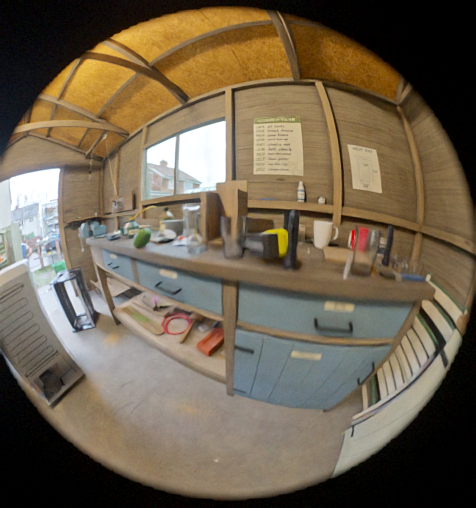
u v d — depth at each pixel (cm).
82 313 114.6
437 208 21.8
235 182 63.6
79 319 105.9
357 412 30.2
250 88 64.3
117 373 66.5
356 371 30.2
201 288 48.6
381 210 57.3
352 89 32.1
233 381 58.5
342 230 67.2
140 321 102.7
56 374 29.9
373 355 26.7
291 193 79.7
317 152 65.7
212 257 44.6
